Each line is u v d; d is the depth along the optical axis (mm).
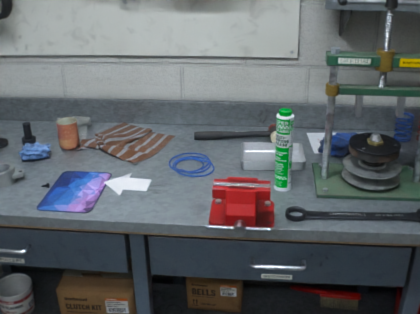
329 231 1343
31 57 1954
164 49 1874
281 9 1770
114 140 1827
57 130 1778
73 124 1762
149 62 1916
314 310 2101
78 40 1894
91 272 2061
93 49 1902
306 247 1415
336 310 2097
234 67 1888
